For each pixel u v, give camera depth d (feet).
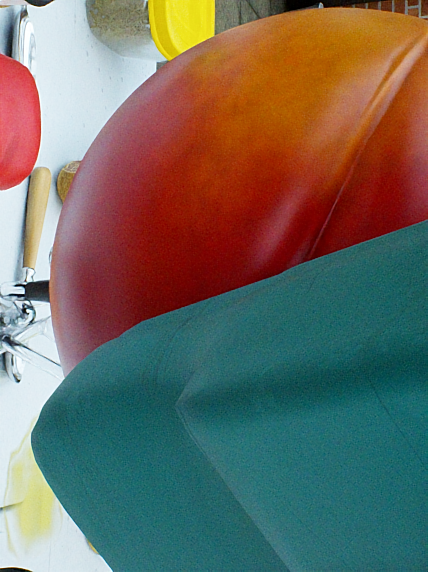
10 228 1.894
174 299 0.243
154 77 0.301
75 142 2.191
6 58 1.459
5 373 1.862
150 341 0.191
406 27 0.275
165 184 0.253
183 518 0.190
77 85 2.208
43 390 2.012
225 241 0.238
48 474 0.221
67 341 0.286
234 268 0.237
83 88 2.239
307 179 0.238
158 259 0.248
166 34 2.140
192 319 0.188
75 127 2.192
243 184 0.241
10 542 1.862
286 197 0.237
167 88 0.281
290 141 0.242
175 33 2.166
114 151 0.280
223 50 0.281
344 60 0.256
